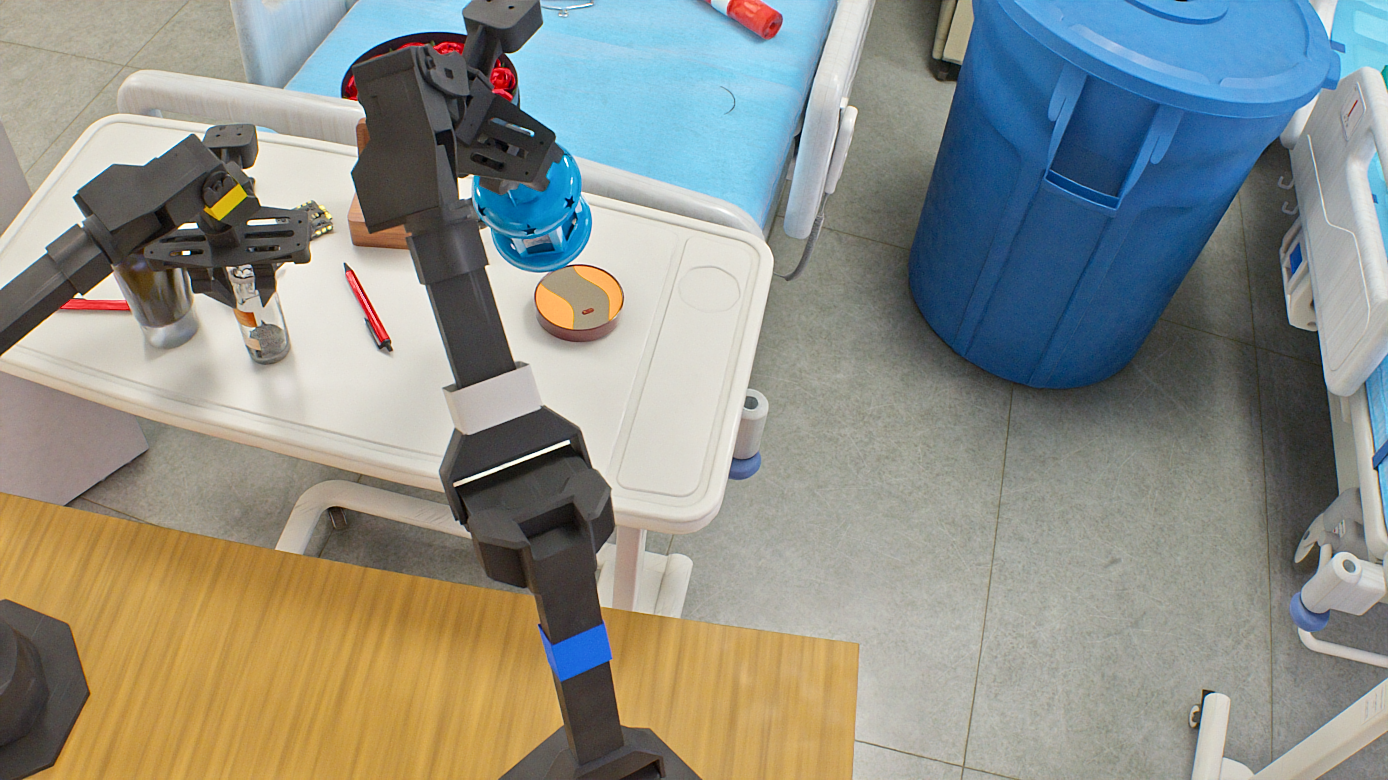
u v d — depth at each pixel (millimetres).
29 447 1827
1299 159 2132
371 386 1135
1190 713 1938
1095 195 1861
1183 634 2054
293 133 1423
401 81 711
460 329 756
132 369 1117
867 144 2856
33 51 2830
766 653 1160
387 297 1210
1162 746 1906
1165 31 1806
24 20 2918
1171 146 1808
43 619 1080
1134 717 1939
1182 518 2224
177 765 1015
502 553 747
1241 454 2344
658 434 1133
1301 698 1982
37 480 1886
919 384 2379
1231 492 2277
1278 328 2601
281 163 1327
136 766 1008
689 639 1162
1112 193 1935
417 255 736
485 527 738
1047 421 2350
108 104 2710
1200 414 2404
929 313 2455
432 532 2051
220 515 2022
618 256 1279
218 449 2111
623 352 1193
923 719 1911
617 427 1133
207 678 1076
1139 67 1723
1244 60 1785
